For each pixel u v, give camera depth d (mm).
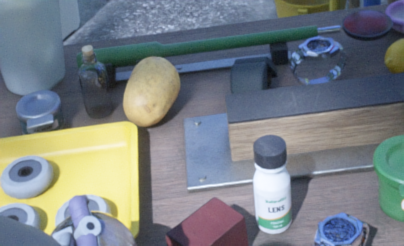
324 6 2429
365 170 993
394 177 884
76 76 1229
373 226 922
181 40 1276
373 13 1198
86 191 1018
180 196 996
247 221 950
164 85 1086
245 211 963
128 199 992
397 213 915
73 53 1281
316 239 835
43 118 1087
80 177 1040
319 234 838
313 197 969
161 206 986
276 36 1177
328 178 992
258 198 905
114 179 1029
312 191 977
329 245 827
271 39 1178
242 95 1030
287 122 994
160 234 949
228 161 1024
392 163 914
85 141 1076
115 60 1177
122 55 1176
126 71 1225
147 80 1081
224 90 1159
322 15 1288
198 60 1226
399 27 1216
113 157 1064
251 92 1033
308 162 1006
